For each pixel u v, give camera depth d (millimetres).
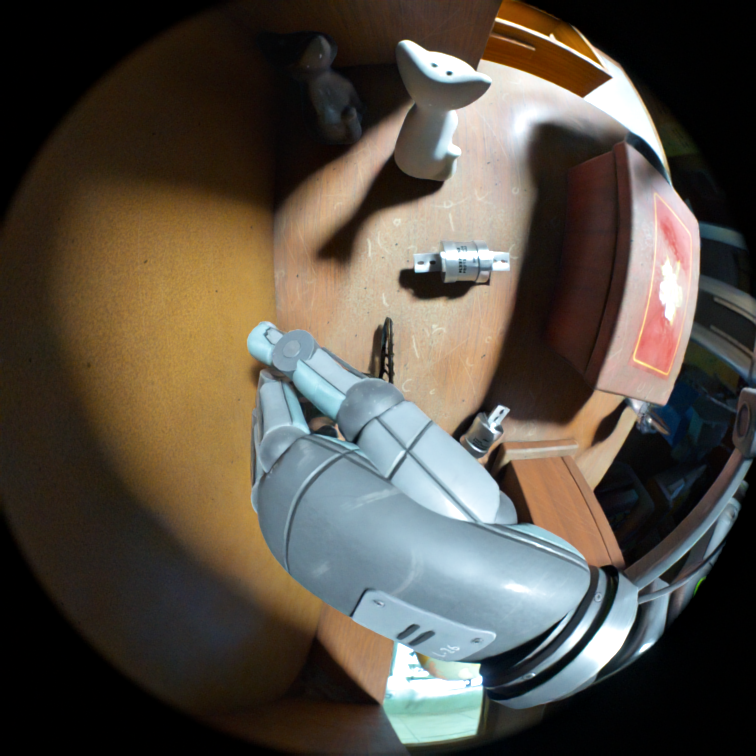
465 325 180
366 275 177
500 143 116
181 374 100
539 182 123
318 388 89
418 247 163
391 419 74
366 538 51
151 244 68
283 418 88
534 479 177
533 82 71
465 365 193
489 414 193
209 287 113
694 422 476
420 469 61
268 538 69
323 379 90
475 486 58
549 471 181
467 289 169
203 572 93
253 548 156
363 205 155
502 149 118
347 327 195
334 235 167
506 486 202
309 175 149
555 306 153
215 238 109
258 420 93
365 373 198
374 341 196
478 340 183
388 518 53
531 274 155
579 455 213
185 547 86
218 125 73
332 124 105
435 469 61
